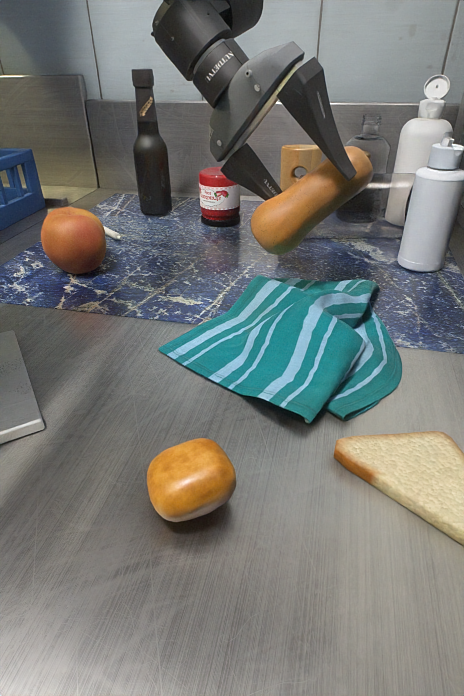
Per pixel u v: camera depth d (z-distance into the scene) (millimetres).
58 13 796
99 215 784
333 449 327
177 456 277
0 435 330
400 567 253
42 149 917
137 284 556
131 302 517
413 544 265
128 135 863
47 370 412
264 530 274
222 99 430
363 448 311
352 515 281
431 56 710
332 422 350
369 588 244
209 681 209
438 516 267
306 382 375
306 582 247
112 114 848
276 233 452
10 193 822
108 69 828
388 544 265
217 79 413
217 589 244
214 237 687
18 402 358
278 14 725
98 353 433
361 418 354
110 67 825
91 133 877
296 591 243
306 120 393
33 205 794
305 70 368
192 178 881
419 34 699
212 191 691
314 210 442
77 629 229
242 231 707
